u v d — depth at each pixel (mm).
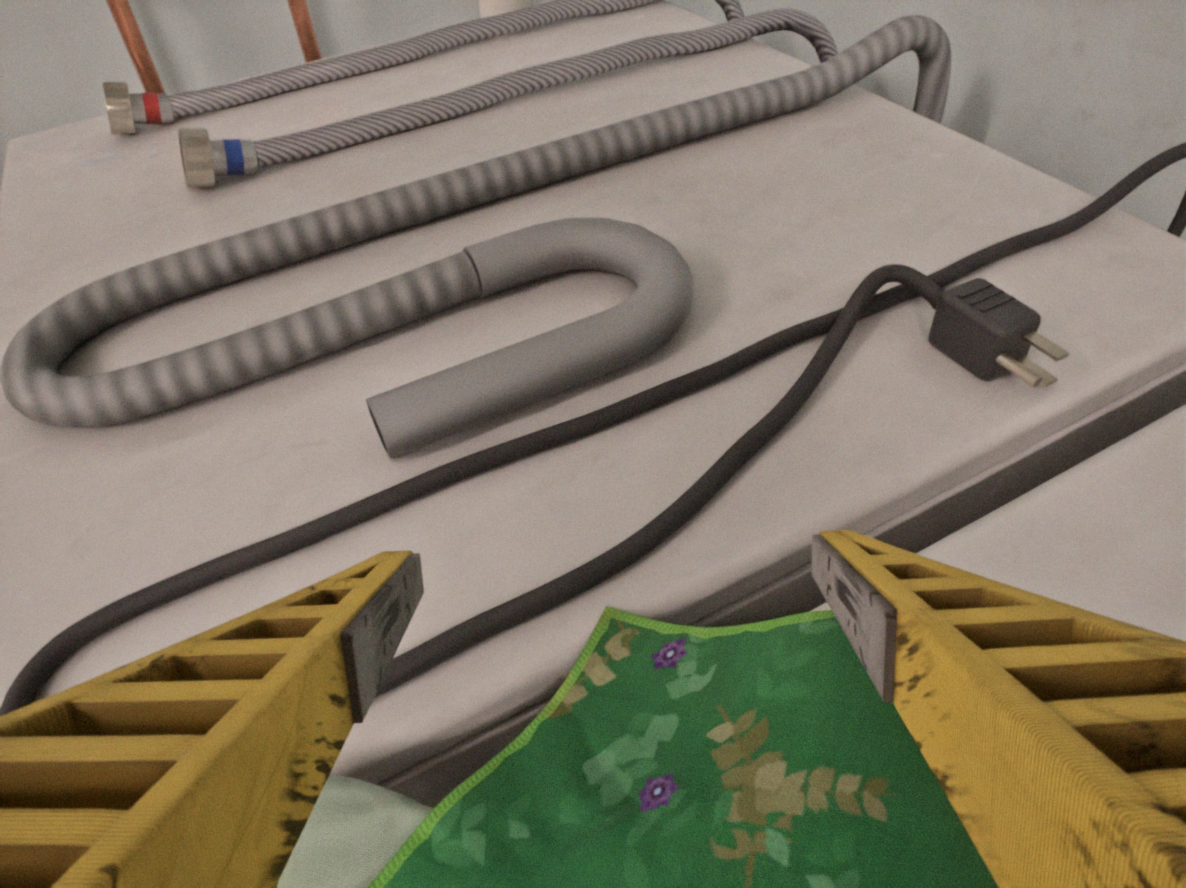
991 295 301
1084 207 377
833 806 153
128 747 52
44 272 420
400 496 276
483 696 228
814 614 194
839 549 90
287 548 264
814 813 153
